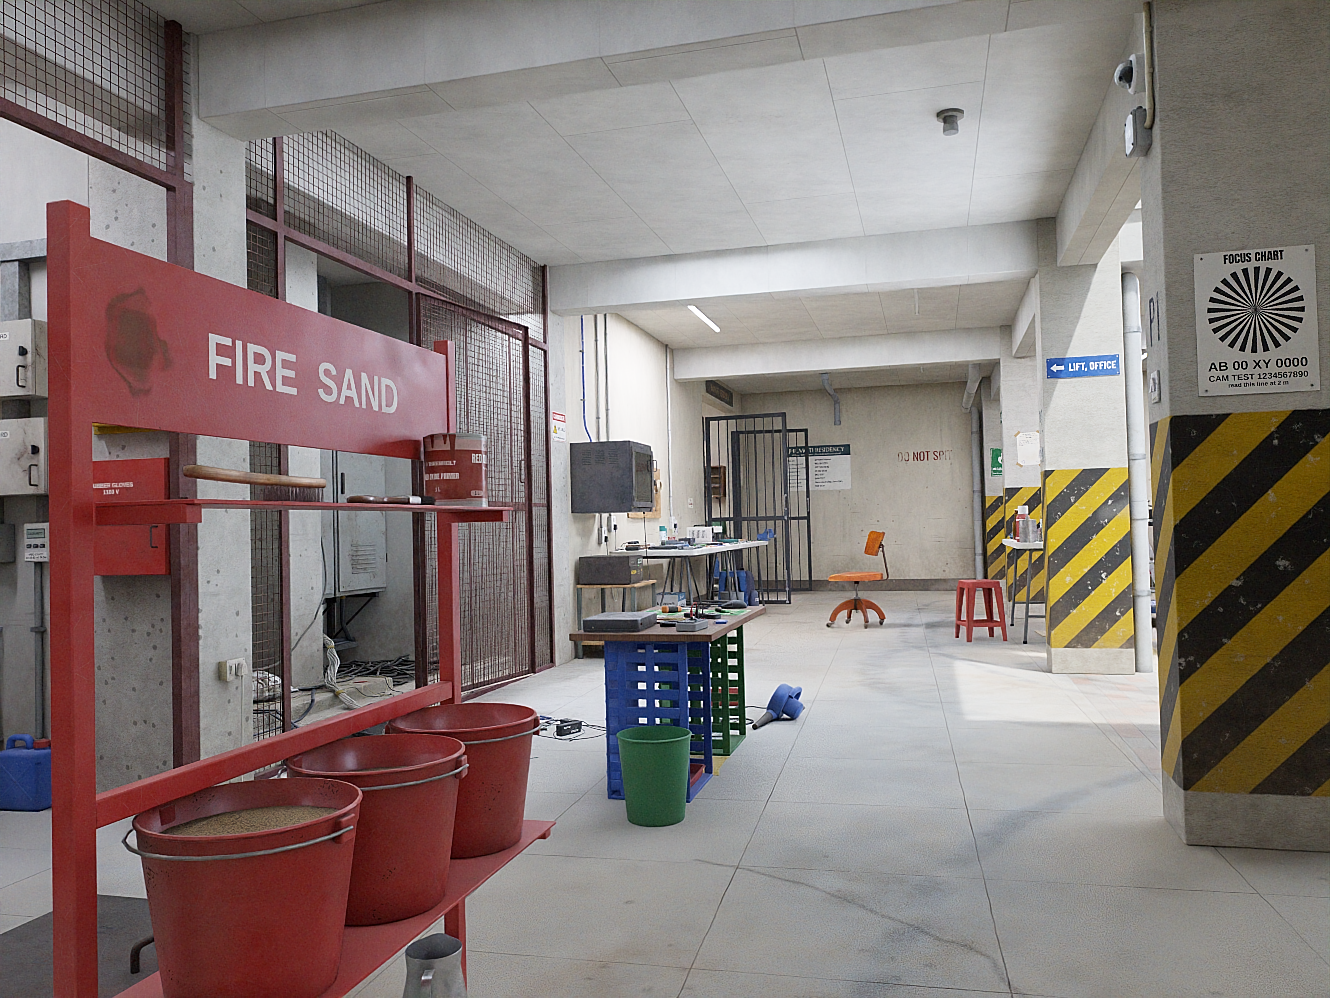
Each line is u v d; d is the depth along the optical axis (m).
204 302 1.232
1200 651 2.780
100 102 3.370
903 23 2.966
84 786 1.034
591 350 7.614
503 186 5.163
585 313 6.874
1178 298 2.810
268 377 1.347
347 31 3.371
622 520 8.246
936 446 12.959
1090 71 3.992
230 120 3.541
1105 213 4.883
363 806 1.304
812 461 13.368
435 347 1.853
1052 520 5.885
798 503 12.974
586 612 7.328
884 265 6.183
